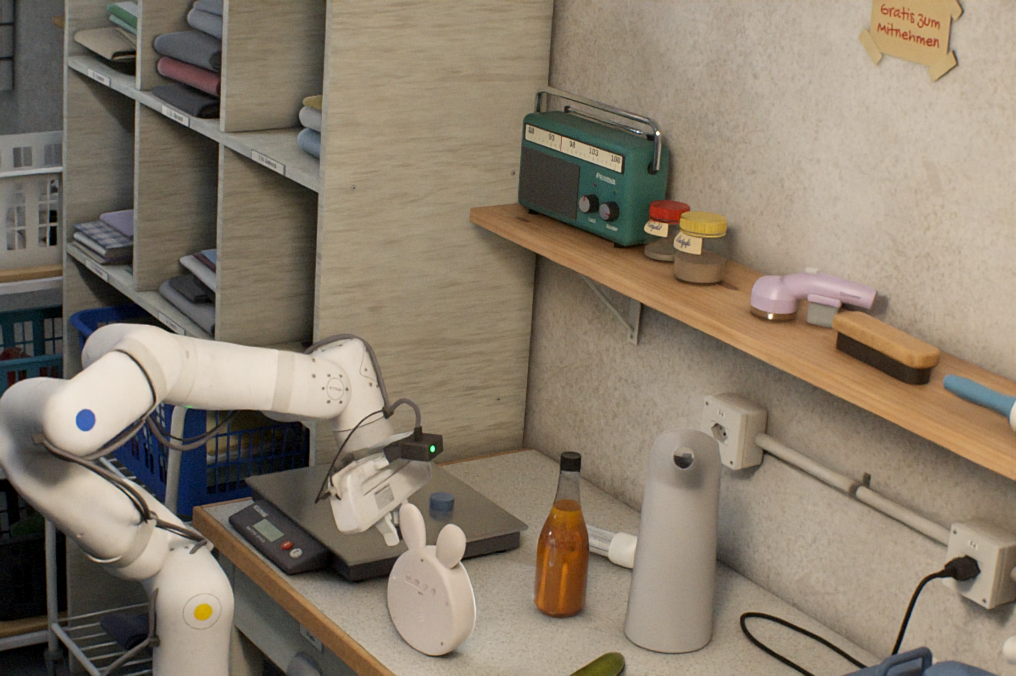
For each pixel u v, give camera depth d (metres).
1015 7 2.293
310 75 3.302
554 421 3.237
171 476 3.412
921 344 2.331
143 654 4.314
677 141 2.880
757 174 2.738
